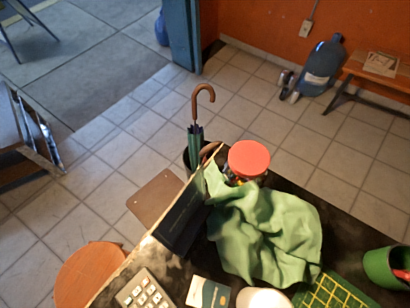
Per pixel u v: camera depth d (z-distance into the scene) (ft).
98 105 6.757
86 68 7.542
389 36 5.392
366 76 5.069
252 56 7.750
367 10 5.288
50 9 9.185
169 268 1.621
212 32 7.850
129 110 6.654
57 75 7.380
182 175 5.576
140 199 3.729
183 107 6.694
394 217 5.012
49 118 6.524
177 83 7.188
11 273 4.608
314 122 6.318
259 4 6.567
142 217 3.581
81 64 7.636
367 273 1.580
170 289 1.560
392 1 4.943
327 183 5.413
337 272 1.600
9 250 4.817
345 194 5.274
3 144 4.335
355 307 1.494
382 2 5.047
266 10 6.565
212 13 7.328
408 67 5.126
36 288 4.470
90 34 8.417
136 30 8.535
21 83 7.207
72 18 8.893
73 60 7.731
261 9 6.628
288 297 1.530
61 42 8.191
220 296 1.533
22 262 4.699
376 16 5.271
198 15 5.844
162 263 1.638
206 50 8.109
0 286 4.504
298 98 6.771
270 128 6.252
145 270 1.551
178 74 7.388
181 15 6.062
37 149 5.377
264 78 7.224
